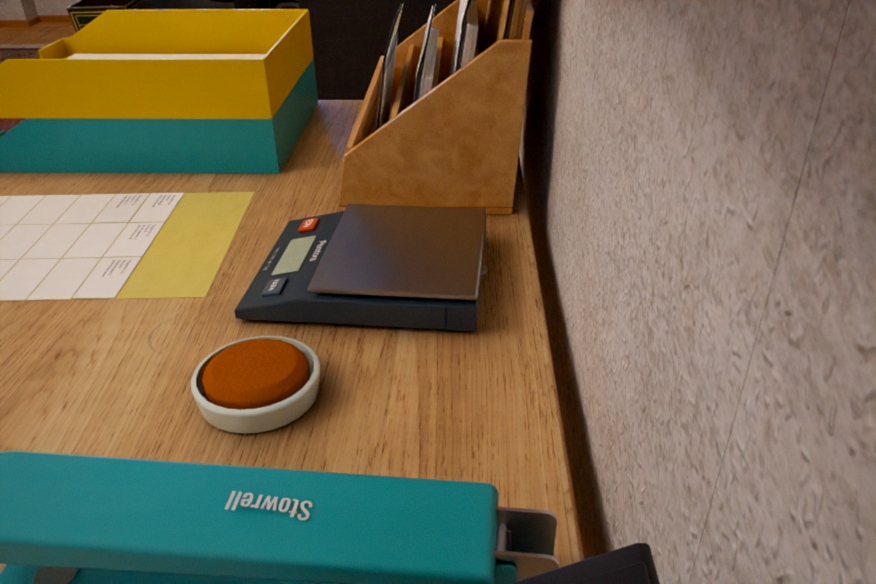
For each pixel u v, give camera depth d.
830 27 0.171
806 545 0.180
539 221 0.821
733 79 0.232
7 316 0.583
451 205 0.726
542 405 0.486
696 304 0.266
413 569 0.301
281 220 0.724
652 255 0.329
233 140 0.804
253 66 0.760
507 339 0.550
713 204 0.249
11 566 0.370
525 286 0.614
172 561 0.312
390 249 0.599
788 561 0.190
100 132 0.804
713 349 0.248
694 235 0.269
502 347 0.542
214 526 0.320
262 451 0.453
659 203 0.318
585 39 0.517
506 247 0.672
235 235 0.698
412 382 0.508
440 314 0.547
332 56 1.425
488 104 0.669
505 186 0.713
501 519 0.332
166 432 0.468
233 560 0.308
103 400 0.495
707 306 0.254
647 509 0.334
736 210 0.228
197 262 0.653
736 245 0.228
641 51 0.353
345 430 0.468
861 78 0.157
